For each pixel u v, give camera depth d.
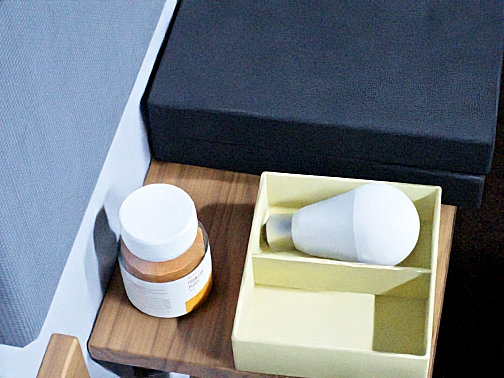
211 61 0.886
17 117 0.504
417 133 0.834
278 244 0.845
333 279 0.827
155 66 0.904
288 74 0.874
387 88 0.861
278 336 0.818
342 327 0.820
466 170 0.852
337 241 0.819
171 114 0.868
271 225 0.844
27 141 0.520
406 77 0.867
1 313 0.551
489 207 2.290
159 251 0.778
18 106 0.503
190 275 0.801
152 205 0.790
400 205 0.811
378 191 0.816
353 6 0.916
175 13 0.939
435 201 0.854
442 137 0.832
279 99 0.860
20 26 0.492
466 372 2.071
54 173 0.559
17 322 0.557
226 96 0.864
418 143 0.839
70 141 0.575
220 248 0.870
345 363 0.777
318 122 0.846
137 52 0.669
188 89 0.870
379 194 0.813
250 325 0.824
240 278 0.853
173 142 0.899
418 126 0.837
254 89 0.867
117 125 0.656
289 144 0.868
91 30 0.581
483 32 0.892
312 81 0.869
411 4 0.914
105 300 0.846
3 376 0.677
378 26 0.901
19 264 0.535
